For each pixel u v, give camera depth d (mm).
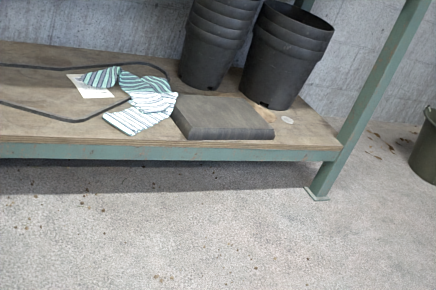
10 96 978
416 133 2292
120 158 1021
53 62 1181
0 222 930
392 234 1407
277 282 1066
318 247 1231
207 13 1208
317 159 1328
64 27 1320
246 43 1638
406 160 1952
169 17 1449
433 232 1503
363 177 1672
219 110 1192
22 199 1011
